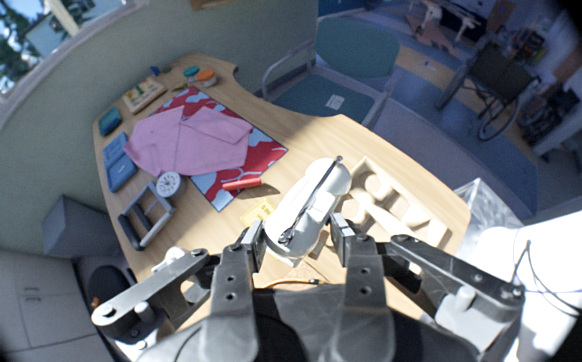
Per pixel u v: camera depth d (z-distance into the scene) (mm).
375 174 387
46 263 670
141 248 341
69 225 638
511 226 288
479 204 348
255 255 88
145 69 772
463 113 1395
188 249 352
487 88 928
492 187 981
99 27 430
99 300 497
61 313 512
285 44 1381
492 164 1076
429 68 1827
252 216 376
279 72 1605
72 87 511
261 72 1450
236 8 856
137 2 474
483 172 1059
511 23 2194
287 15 1140
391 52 653
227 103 559
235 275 53
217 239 359
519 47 1113
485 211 334
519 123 1236
